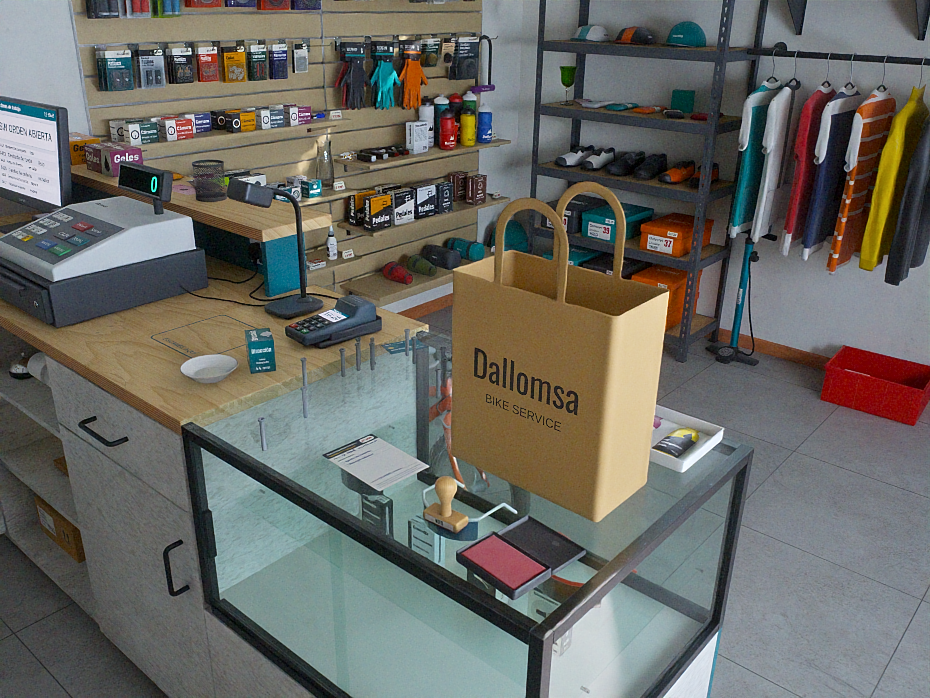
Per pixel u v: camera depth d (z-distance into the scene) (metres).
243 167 3.376
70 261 1.824
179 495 1.546
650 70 4.078
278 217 2.062
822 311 3.865
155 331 1.834
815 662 2.197
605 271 4.150
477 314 1.230
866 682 2.135
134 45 2.900
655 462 1.347
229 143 3.297
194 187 2.357
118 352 1.725
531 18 4.437
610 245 4.063
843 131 3.286
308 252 3.752
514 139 4.712
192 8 3.027
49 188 2.372
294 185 3.475
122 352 1.725
